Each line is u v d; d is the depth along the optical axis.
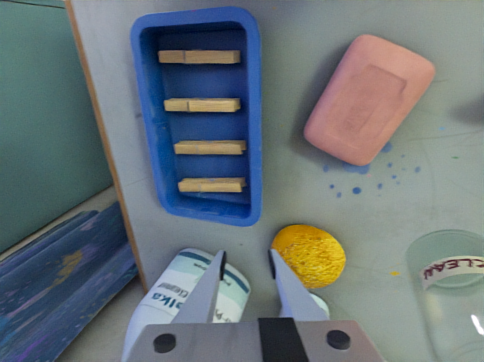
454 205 0.244
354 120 0.218
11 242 0.684
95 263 0.575
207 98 0.272
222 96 0.269
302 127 0.260
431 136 0.229
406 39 0.209
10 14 0.653
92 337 0.452
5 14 0.643
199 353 0.071
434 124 0.225
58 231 0.665
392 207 0.263
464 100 0.213
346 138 0.225
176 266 0.333
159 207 0.359
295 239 0.281
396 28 0.209
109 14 0.277
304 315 0.114
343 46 0.224
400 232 0.270
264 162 0.286
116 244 0.630
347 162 0.240
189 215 0.308
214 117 0.280
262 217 0.314
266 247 0.329
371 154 0.226
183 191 0.329
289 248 0.282
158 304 0.284
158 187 0.306
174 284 0.308
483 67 0.202
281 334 0.075
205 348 0.073
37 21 0.712
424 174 0.242
